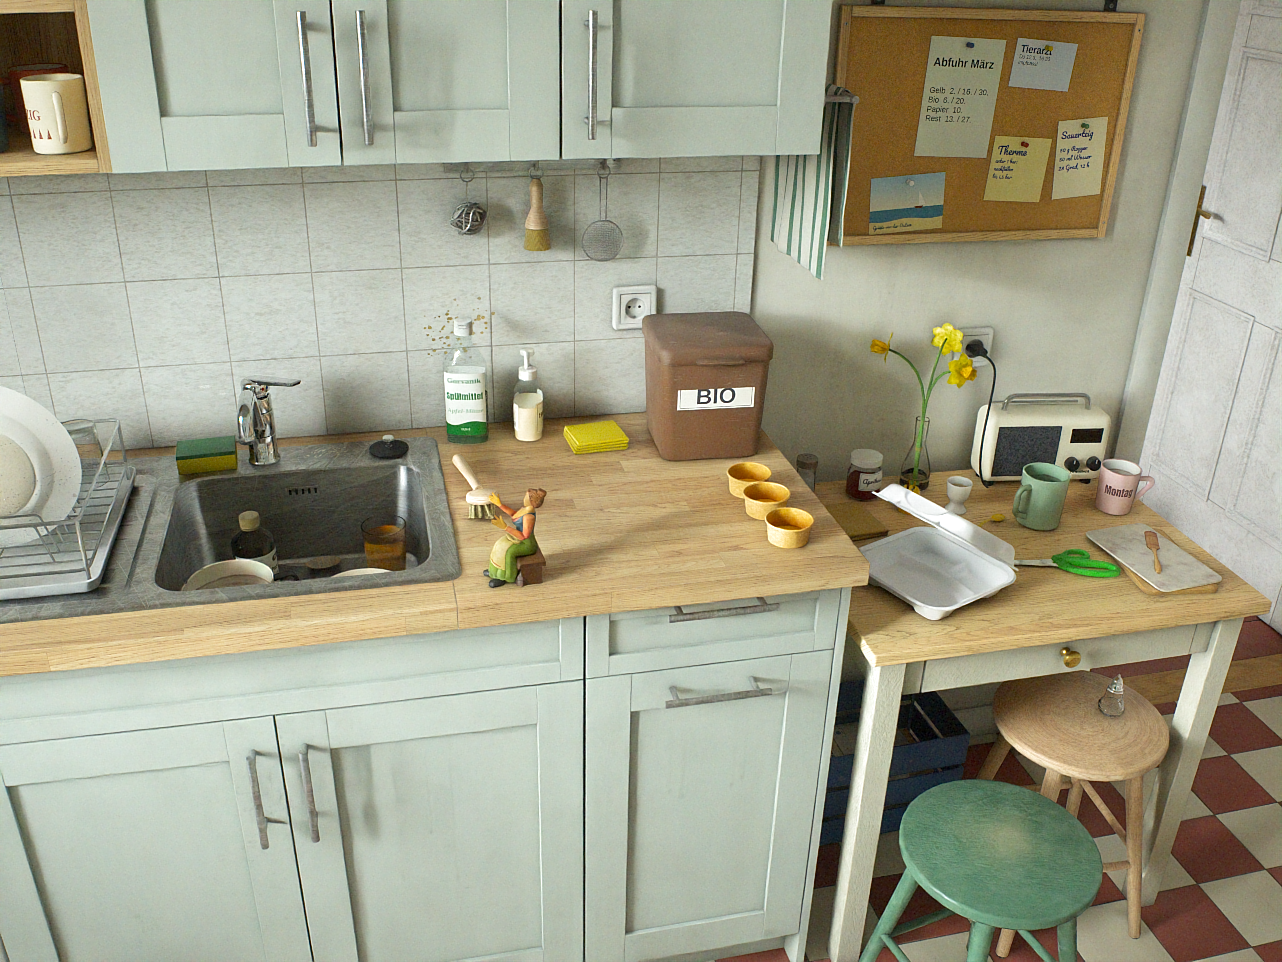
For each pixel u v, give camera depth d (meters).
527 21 1.533
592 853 1.891
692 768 1.870
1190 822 2.521
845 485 2.324
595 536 1.764
